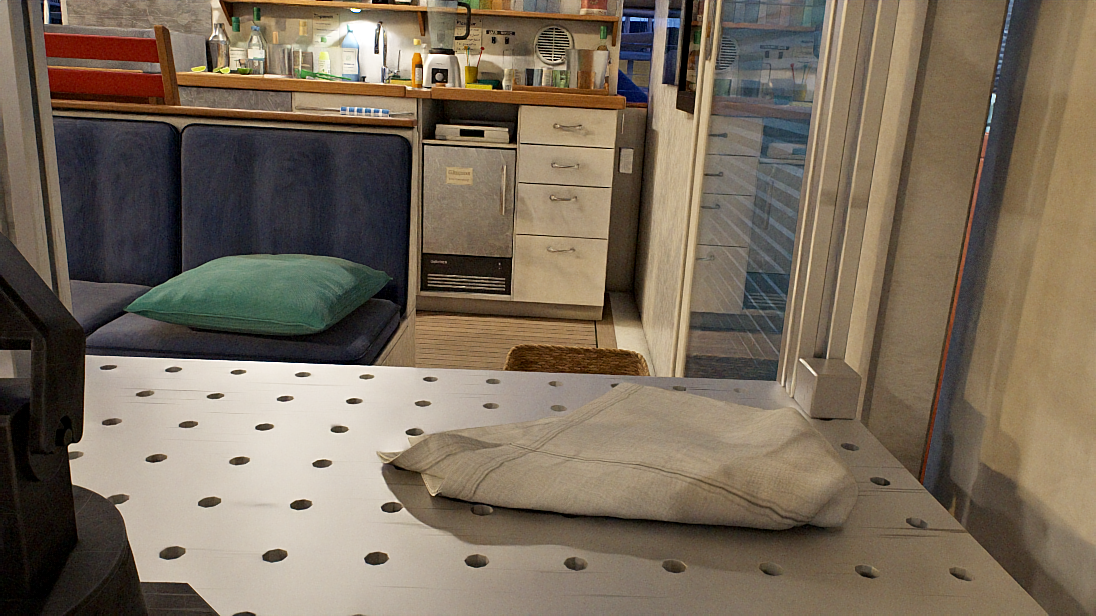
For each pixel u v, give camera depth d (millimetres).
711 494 457
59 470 262
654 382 682
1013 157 631
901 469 547
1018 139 625
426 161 3311
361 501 470
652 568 421
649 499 457
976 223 682
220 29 3494
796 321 655
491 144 3266
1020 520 593
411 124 1947
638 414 591
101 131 1950
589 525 458
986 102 626
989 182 665
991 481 635
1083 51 551
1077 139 552
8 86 579
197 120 1972
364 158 1932
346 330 1675
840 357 654
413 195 2001
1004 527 613
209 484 480
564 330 3335
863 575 436
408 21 3678
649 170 3535
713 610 390
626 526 459
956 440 695
